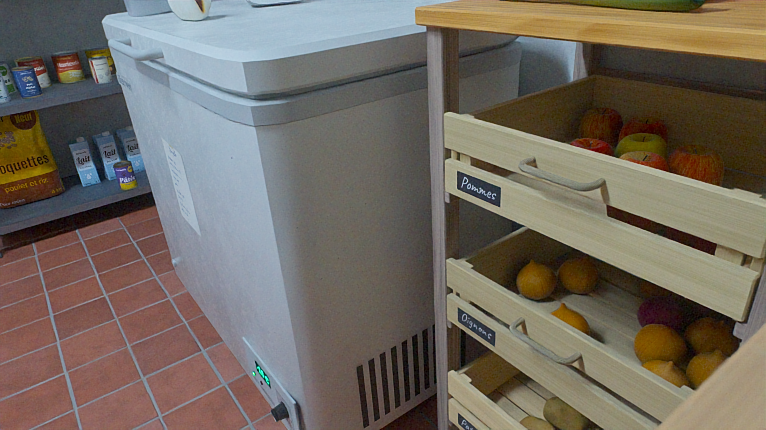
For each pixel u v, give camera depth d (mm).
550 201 680
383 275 991
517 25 620
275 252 869
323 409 1029
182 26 1062
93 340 1560
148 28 1074
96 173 2342
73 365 1467
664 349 784
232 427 1236
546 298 993
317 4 1285
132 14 1332
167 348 1505
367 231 930
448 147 811
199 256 1337
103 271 1911
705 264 538
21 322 1665
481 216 1105
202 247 1271
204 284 1404
